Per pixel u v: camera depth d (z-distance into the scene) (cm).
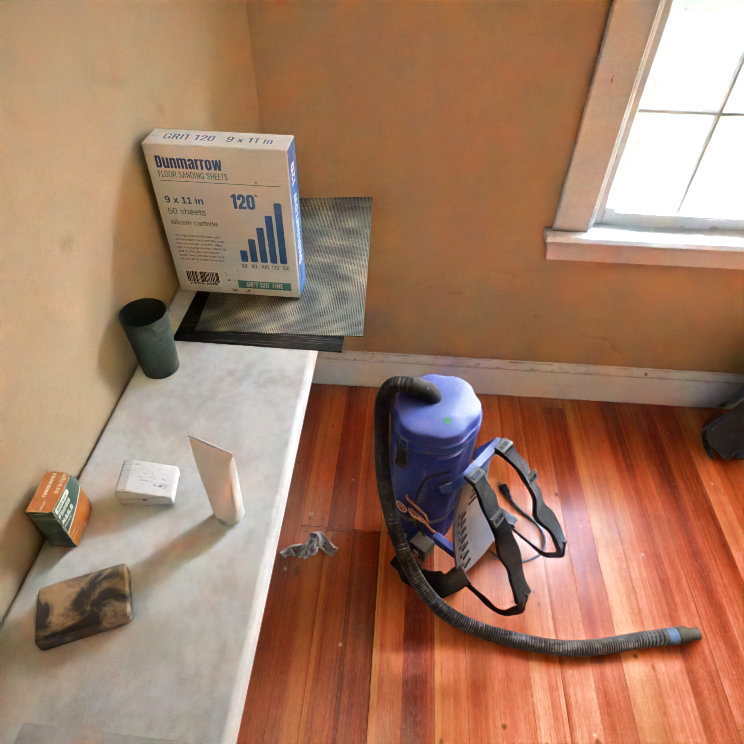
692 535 194.0
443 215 185.5
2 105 61.8
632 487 207.5
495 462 214.6
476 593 167.8
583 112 159.6
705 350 217.5
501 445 153.3
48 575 70.1
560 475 210.8
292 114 166.2
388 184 179.4
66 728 55.5
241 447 84.6
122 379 92.8
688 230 185.9
